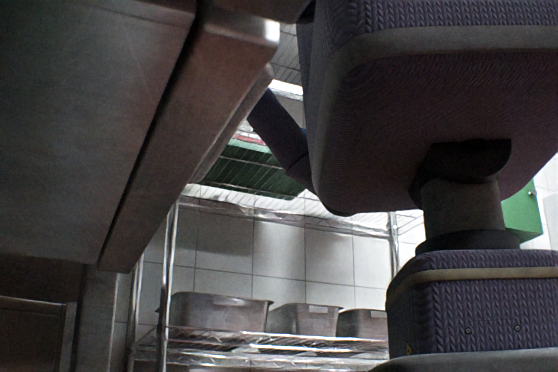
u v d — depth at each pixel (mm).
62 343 1427
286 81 2123
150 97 276
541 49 528
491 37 526
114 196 396
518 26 529
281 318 1458
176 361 1611
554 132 629
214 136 301
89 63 249
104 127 304
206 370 1643
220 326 1314
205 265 1775
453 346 512
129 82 264
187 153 320
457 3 541
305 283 1896
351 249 2027
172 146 312
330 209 954
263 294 1817
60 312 1536
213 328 1306
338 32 556
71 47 238
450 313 526
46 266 1146
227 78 251
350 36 543
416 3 540
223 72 247
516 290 534
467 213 618
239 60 239
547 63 533
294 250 1929
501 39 526
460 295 532
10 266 1157
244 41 227
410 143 630
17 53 241
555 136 639
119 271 569
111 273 620
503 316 523
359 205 803
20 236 487
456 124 596
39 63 248
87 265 612
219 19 222
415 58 527
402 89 541
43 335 1492
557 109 579
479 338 514
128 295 1637
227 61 239
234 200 1911
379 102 557
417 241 2169
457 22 533
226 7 208
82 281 637
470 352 481
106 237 503
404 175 712
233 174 1683
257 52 233
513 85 544
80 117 294
